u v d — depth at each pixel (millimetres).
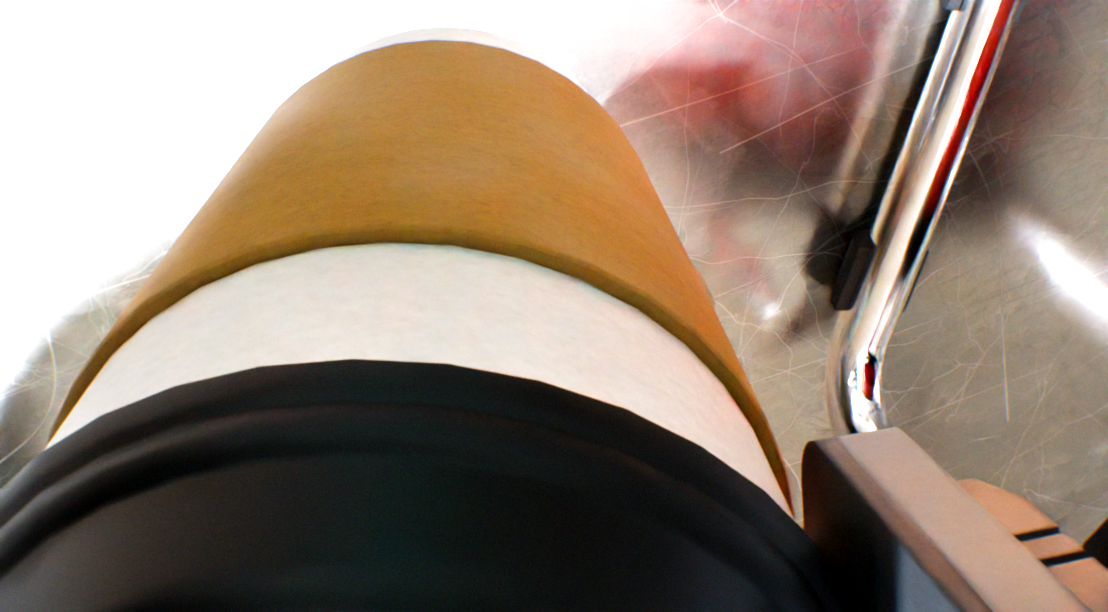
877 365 335
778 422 361
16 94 243
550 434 74
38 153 251
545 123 124
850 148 316
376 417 72
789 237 325
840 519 93
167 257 109
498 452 72
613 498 74
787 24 291
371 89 128
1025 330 375
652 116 293
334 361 75
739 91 297
